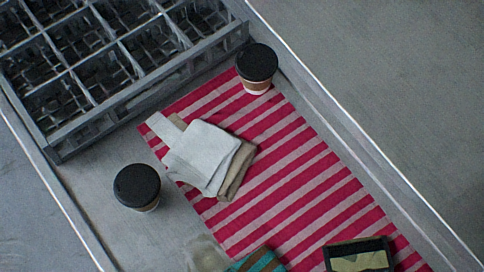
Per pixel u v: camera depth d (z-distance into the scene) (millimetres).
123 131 1326
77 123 1226
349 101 669
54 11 1455
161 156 1299
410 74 680
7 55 1319
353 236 1219
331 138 1306
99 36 1403
